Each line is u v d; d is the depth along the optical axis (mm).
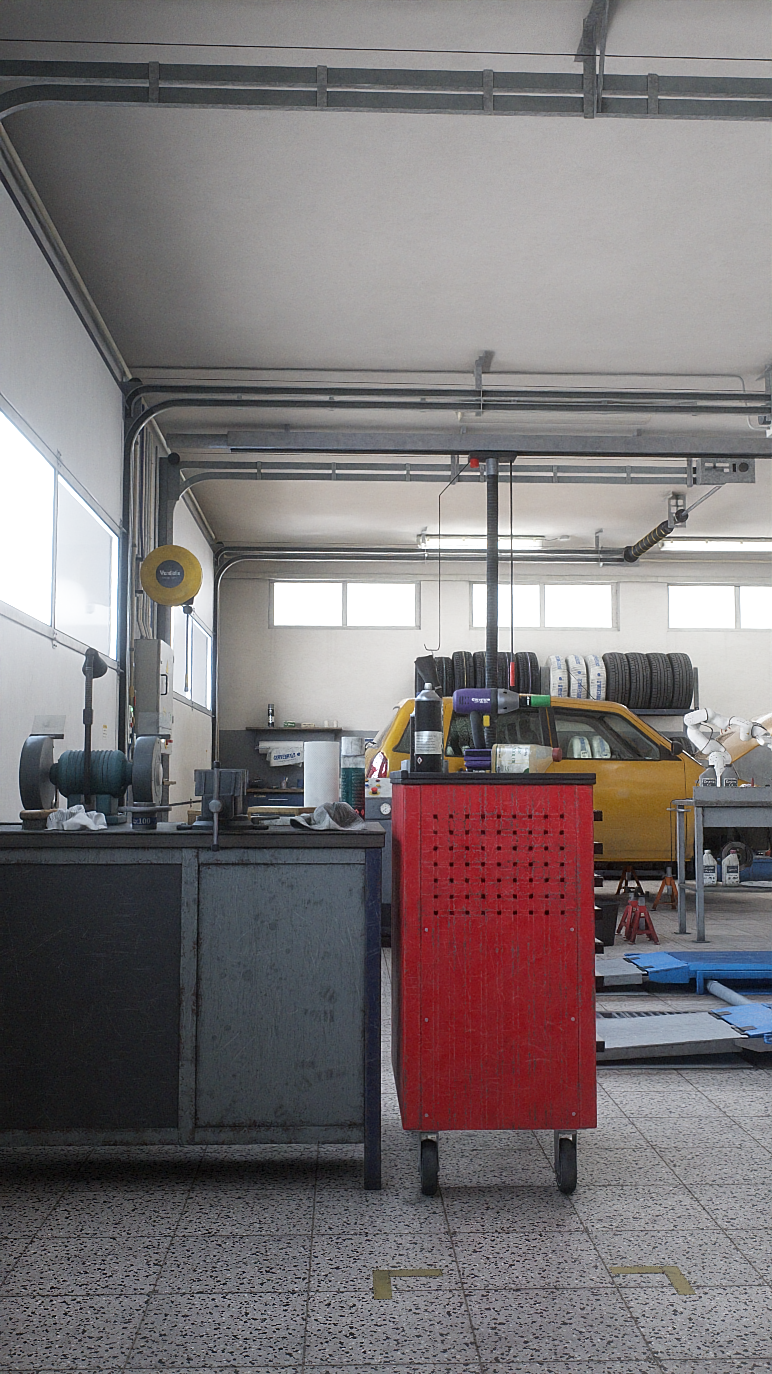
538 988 2918
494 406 7000
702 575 13010
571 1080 2904
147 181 4934
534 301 6163
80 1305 2307
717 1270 2477
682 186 4968
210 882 3006
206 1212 2804
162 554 7402
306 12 3846
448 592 12889
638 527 11658
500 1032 2907
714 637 12961
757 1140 3373
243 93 3817
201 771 2994
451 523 11491
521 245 5518
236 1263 2509
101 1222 2740
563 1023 2914
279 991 2991
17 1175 3064
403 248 5552
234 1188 2969
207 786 2970
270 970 2995
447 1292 2368
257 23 3903
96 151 4699
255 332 6597
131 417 6914
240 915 3002
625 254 5611
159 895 2999
